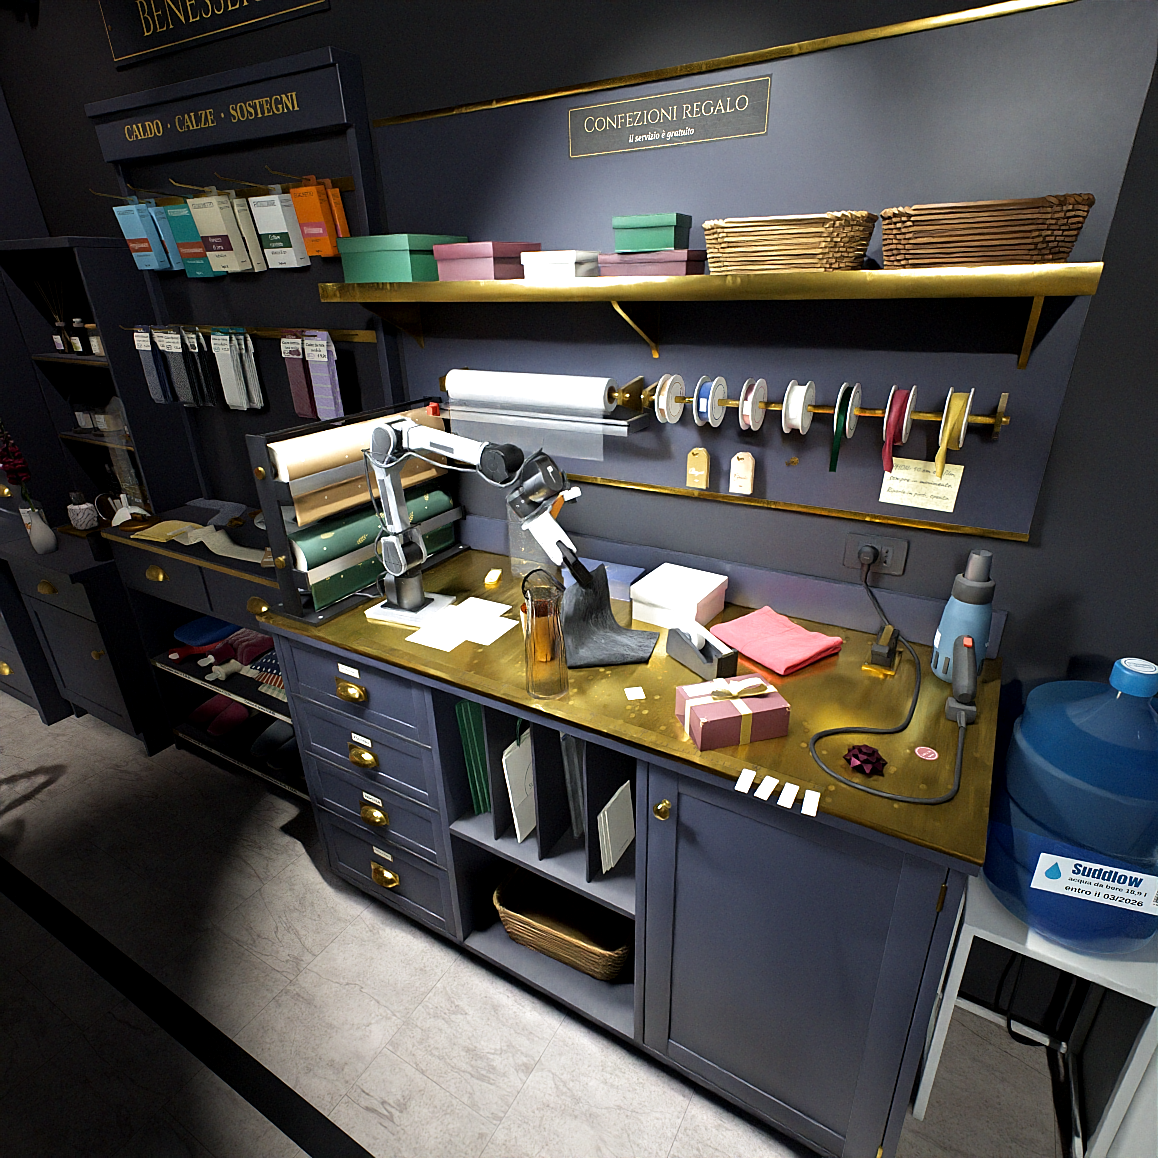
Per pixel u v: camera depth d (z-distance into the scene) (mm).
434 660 1437
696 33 1274
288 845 2222
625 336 1536
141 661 2555
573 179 1469
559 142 1456
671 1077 1560
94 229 2415
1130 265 1089
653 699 1285
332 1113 1516
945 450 1167
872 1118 1240
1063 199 916
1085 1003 1504
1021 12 1039
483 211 1604
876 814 1005
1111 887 1117
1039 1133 1454
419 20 1537
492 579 1799
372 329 1904
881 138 1175
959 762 1091
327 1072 1592
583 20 1365
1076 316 1129
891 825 985
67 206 2445
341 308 1934
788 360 1378
